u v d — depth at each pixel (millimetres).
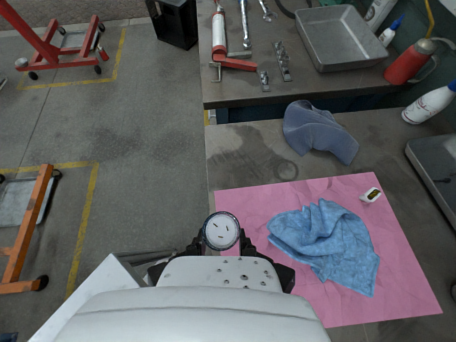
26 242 1166
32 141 1656
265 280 143
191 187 1420
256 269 156
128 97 1826
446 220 432
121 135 1644
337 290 385
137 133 1646
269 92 613
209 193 481
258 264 164
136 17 2392
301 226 434
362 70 637
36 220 1240
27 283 1050
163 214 1344
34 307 1143
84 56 1870
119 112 1753
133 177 1473
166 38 2132
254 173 499
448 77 535
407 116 535
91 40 2007
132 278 540
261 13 798
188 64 1986
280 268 181
